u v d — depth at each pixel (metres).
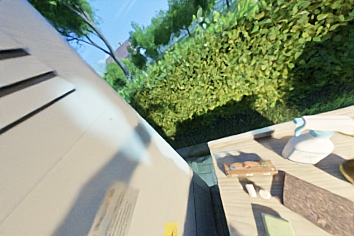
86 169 0.157
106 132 0.203
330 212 0.242
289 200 0.284
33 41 0.145
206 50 0.922
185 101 1.292
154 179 0.295
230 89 1.150
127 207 0.199
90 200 0.151
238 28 0.832
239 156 0.438
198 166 1.305
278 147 0.388
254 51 0.921
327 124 0.213
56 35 0.174
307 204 0.265
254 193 0.329
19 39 0.133
